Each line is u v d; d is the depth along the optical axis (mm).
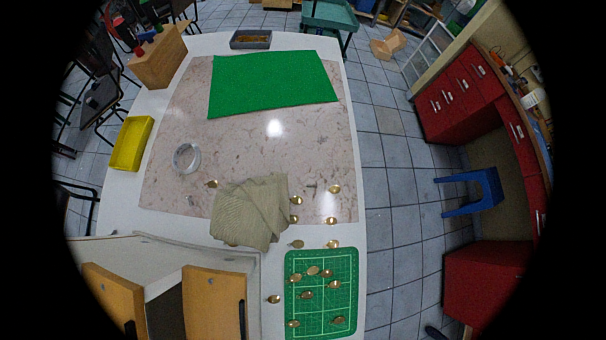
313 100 331
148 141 257
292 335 173
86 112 489
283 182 252
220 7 1761
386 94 1390
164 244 180
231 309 115
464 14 1533
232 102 308
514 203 655
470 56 673
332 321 185
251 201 230
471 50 653
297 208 252
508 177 737
